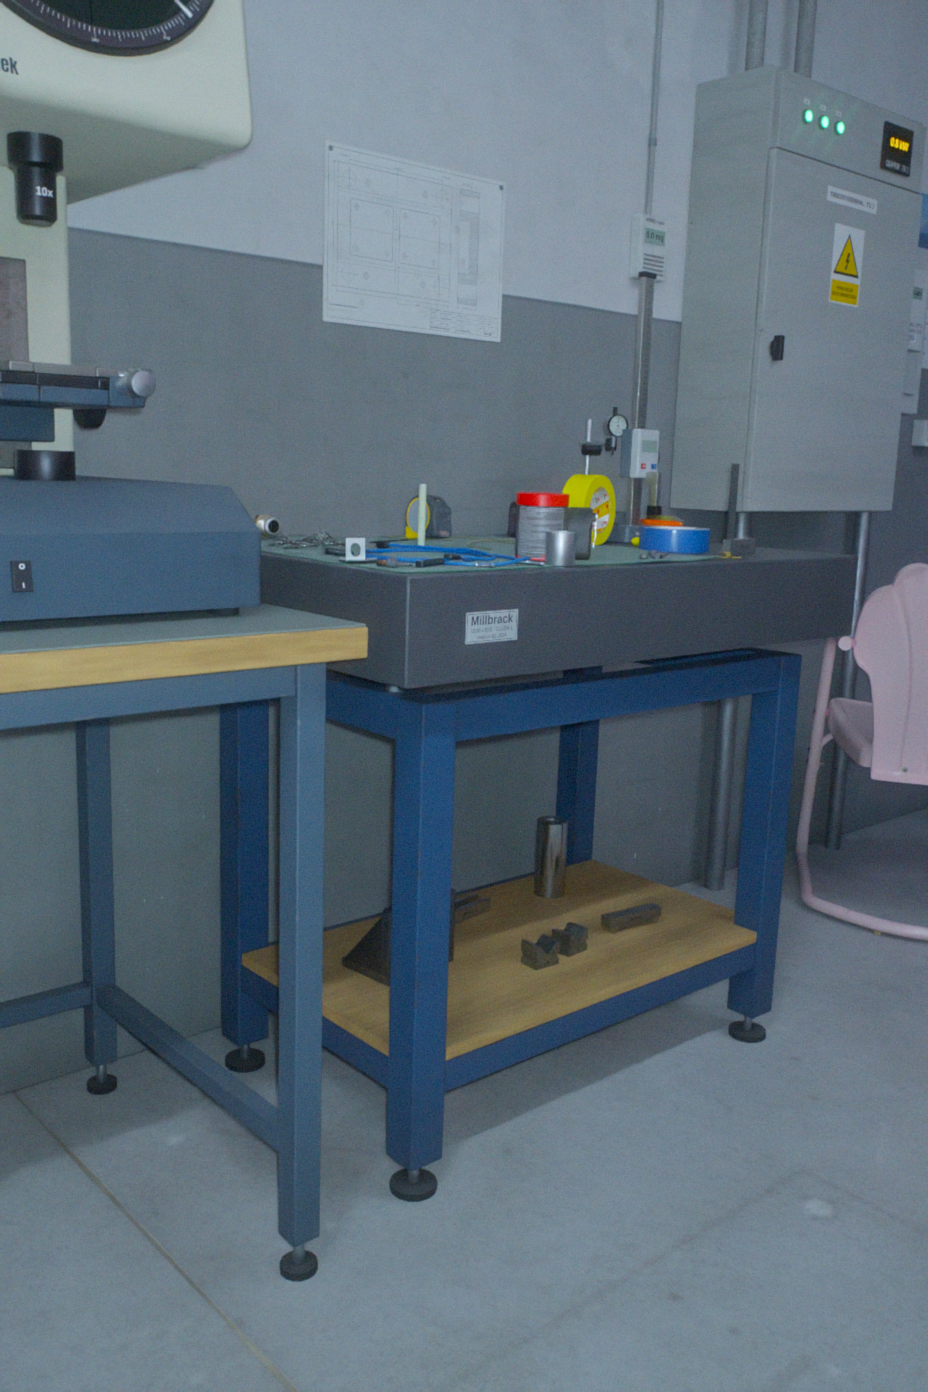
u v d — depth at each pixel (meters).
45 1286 1.536
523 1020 1.828
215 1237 1.643
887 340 2.904
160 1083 2.039
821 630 2.081
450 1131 1.923
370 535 2.277
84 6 1.239
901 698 2.736
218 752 2.140
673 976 2.061
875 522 3.408
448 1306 1.524
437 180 2.238
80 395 1.366
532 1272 1.594
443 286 2.287
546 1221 1.702
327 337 2.144
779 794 2.170
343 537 2.124
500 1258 1.620
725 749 2.994
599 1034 2.268
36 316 1.570
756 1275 1.603
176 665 1.256
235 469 2.069
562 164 2.434
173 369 1.965
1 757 1.887
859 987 2.515
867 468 2.939
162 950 2.132
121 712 1.273
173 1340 1.450
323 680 1.429
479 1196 1.755
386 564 1.561
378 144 2.147
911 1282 1.599
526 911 2.269
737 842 3.228
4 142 1.398
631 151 2.552
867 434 2.915
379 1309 1.515
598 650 1.719
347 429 2.204
